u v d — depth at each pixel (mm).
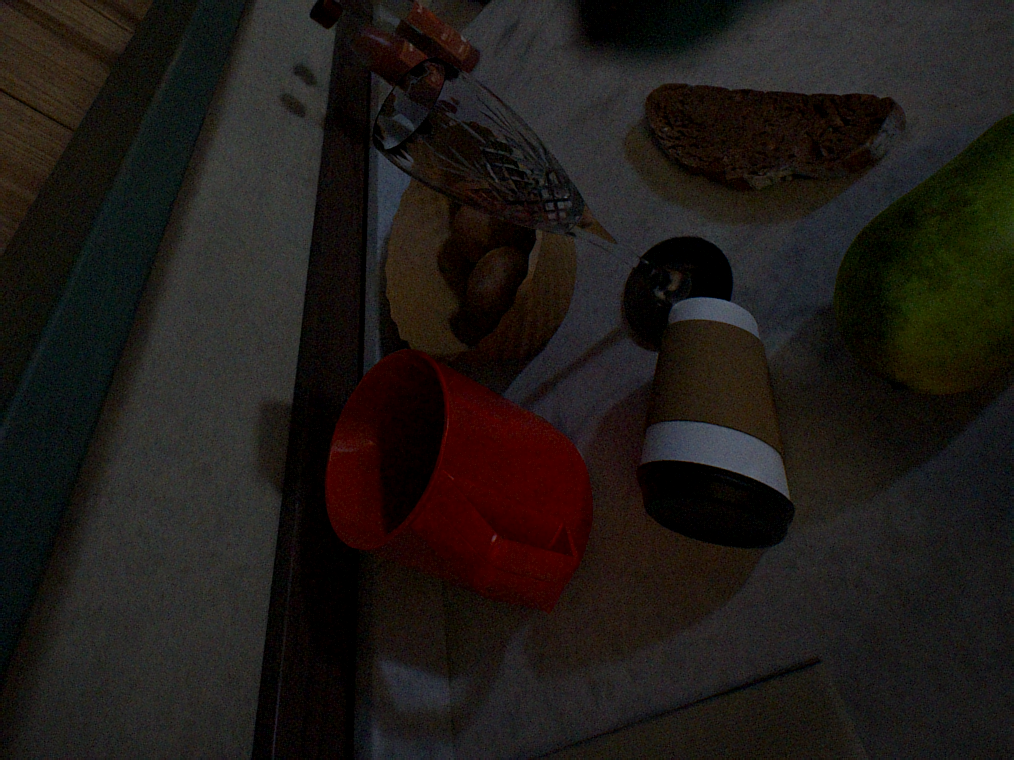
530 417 425
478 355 471
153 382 473
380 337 585
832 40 457
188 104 261
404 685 404
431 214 654
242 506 457
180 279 545
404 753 380
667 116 523
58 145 536
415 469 465
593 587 386
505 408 411
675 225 477
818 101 424
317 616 421
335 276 635
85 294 182
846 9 462
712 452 316
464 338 557
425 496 351
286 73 853
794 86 461
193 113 260
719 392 335
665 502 321
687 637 337
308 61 908
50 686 337
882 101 388
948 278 281
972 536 279
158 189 224
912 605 282
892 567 292
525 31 795
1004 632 259
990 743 247
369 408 455
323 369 553
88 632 360
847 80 432
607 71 632
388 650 411
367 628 419
